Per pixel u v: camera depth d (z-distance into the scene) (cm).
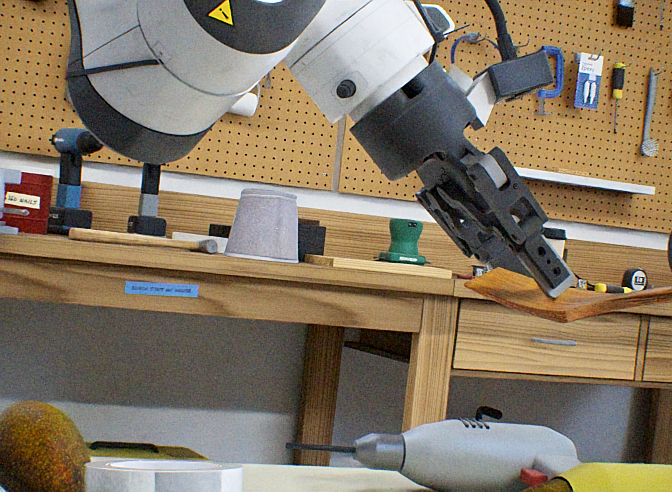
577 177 400.9
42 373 353.0
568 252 410.0
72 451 108.7
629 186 408.5
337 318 313.4
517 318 332.4
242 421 375.5
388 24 93.2
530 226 92.0
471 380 403.6
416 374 322.1
